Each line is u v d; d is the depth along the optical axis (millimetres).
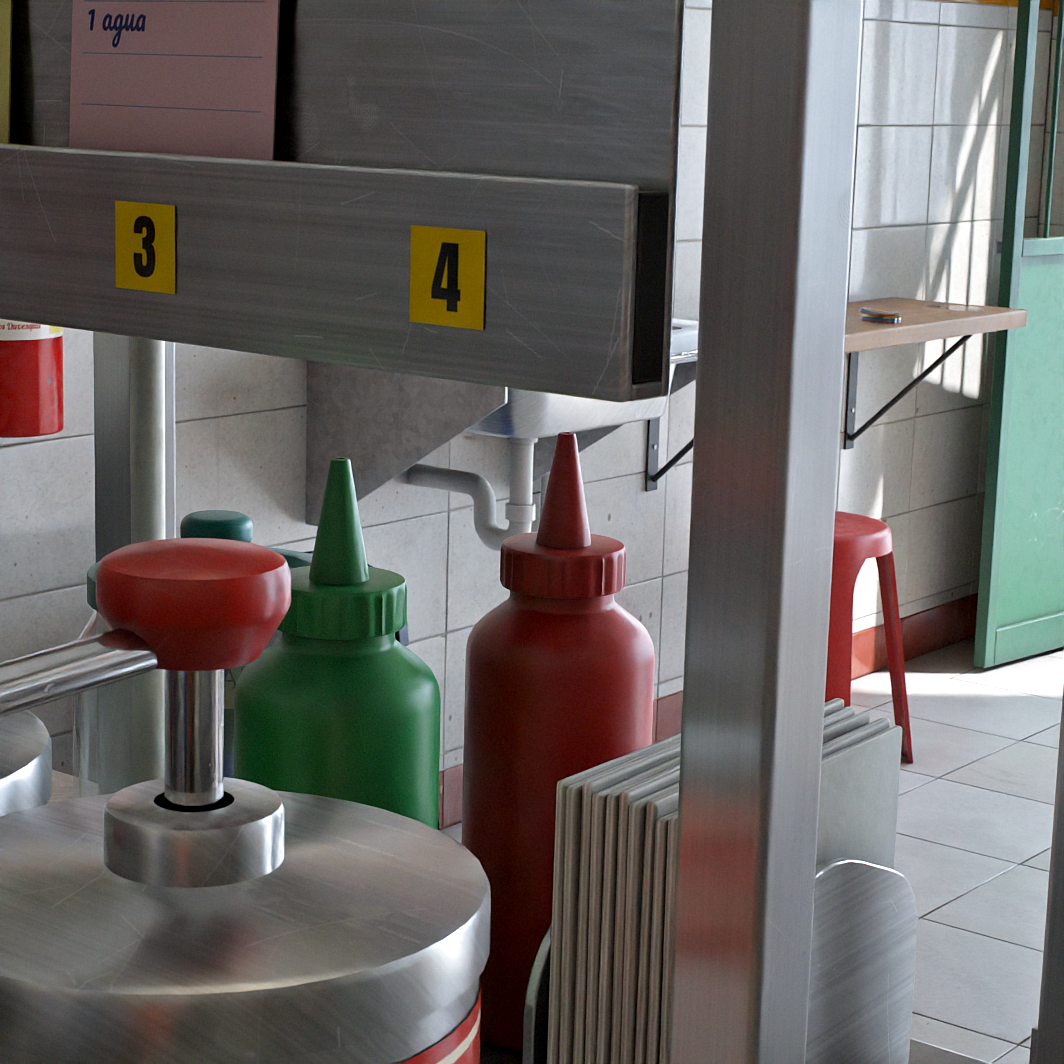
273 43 560
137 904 441
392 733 670
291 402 3395
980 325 4398
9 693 415
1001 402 4806
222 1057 411
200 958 420
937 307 4535
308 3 556
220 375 3274
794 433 499
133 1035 408
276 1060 416
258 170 554
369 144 550
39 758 545
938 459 5001
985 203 5002
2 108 625
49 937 427
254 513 3367
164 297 580
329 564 678
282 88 565
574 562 728
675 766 643
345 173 536
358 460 3367
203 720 453
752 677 510
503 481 3817
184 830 445
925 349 4884
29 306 613
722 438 506
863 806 680
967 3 4816
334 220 540
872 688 4778
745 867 518
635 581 4160
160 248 578
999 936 3409
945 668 4959
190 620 436
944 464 5026
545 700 726
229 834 447
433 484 3593
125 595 438
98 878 454
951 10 4763
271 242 554
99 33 598
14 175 609
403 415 3300
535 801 733
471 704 745
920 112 4724
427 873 467
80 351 3065
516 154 523
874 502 4807
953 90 4819
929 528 5014
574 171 514
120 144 597
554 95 514
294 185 547
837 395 511
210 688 453
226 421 3296
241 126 569
